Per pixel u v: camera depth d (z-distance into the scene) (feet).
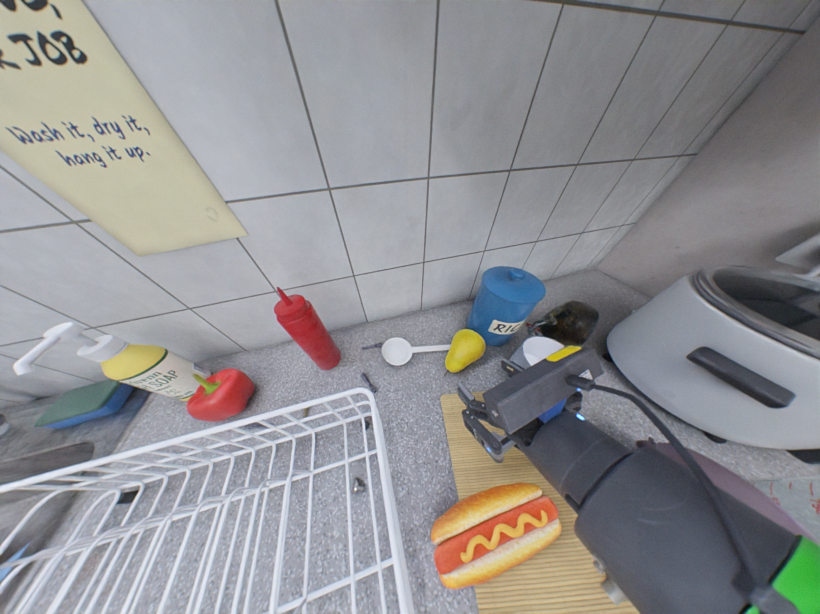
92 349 0.725
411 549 0.657
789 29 0.813
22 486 0.534
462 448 0.864
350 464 0.847
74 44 0.417
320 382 1.144
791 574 0.239
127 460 0.611
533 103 0.757
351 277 1.137
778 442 0.685
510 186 0.997
